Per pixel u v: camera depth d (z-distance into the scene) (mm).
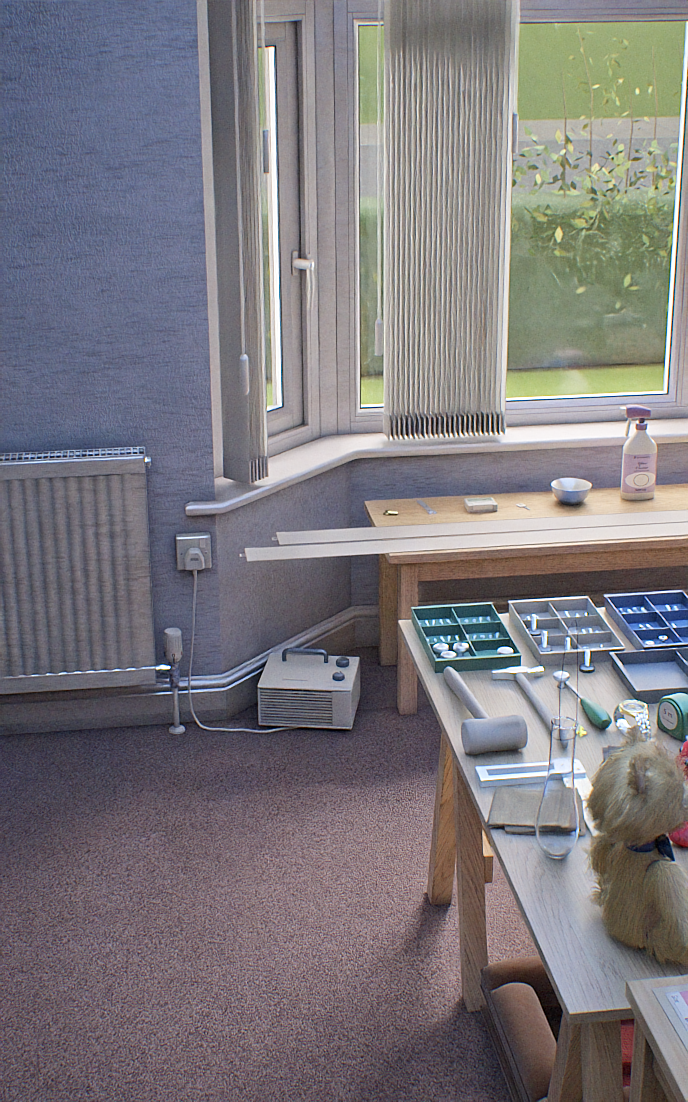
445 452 4382
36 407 3814
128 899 3361
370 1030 2949
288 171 4143
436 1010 3002
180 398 3855
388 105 4071
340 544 4035
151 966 3139
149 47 3573
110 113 3609
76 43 3549
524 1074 2663
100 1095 2788
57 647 3925
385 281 4270
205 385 3853
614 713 2689
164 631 3985
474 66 4080
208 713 4129
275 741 4023
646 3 4199
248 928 3258
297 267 4225
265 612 4214
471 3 4012
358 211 4296
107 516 3834
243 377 3873
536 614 3147
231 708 4149
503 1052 2842
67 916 3304
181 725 4110
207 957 3166
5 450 3839
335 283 4335
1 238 3669
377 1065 2856
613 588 4631
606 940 2120
